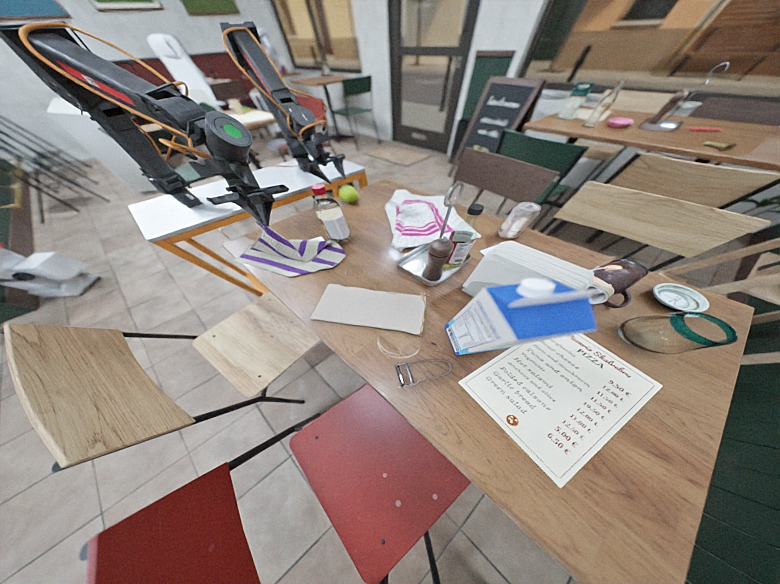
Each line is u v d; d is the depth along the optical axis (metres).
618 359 0.367
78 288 1.397
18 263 1.181
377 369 0.372
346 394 0.973
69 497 0.786
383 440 0.525
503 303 0.196
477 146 1.917
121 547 0.232
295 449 0.520
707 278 1.316
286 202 0.748
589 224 0.755
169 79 2.944
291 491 0.775
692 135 1.004
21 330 0.407
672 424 0.308
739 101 1.197
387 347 0.397
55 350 0.413
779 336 0.866
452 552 0.672
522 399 0.334
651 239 0.677
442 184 2.201
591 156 1.527
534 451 0.293
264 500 0.762
